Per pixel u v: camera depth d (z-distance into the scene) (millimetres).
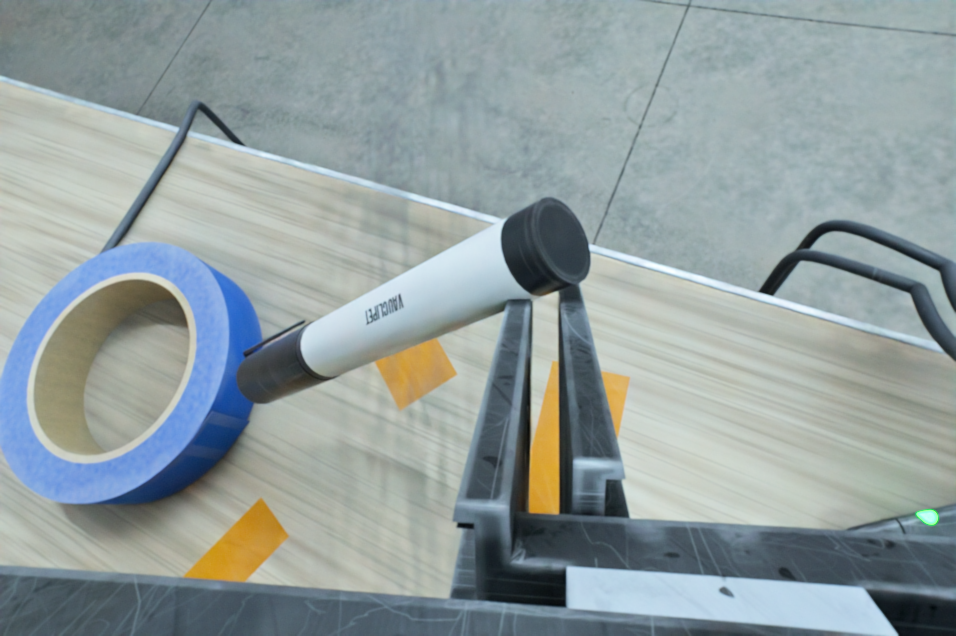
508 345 83
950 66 1044
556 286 102
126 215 287
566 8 1303
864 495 178
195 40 1575
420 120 1292
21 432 232
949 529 162
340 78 1396
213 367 221
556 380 213
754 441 190
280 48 1483
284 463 228
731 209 1050
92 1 1749
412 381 226
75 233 299
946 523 162
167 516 232
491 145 1223
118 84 1588
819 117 1070
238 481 230
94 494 214
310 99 1396
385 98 1339
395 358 231
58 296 253
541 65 1265
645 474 195
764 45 1149
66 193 311
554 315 222
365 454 221
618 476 52
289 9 1527
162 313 268
